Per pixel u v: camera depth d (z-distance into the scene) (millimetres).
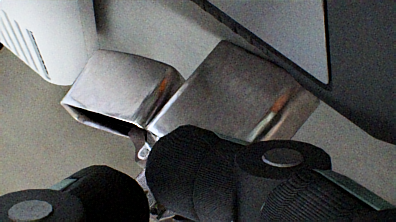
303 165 218
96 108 302
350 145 294
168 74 296
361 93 186
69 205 231
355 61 174
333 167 332
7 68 800
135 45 398
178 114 283
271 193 212
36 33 339
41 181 689
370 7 150
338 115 278
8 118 757
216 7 209
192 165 227
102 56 315
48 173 691
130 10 353
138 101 295
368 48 164
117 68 308
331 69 187
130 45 405
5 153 732
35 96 756
